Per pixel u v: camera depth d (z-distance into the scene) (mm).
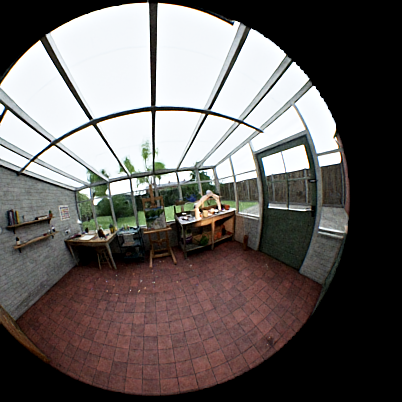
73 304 514
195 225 1554
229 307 395
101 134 746
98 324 360
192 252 1727
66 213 1654
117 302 739
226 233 1742
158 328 393
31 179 785
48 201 1179
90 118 522
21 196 587
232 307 376
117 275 1305
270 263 554
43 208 1039
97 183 2060
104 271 1393
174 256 1655
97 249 1505
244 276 675
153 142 1062
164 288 972
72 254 1431
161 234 2132
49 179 1193
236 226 1584
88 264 1564
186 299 717
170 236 2141
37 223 852
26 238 565
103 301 718
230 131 836
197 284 908
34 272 469
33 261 544
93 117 536
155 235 2129
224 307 426
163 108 563
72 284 880
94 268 1452
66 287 765
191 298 712
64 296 577
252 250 1037
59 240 1269
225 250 1416
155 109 568
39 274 538
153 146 1144
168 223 2122
